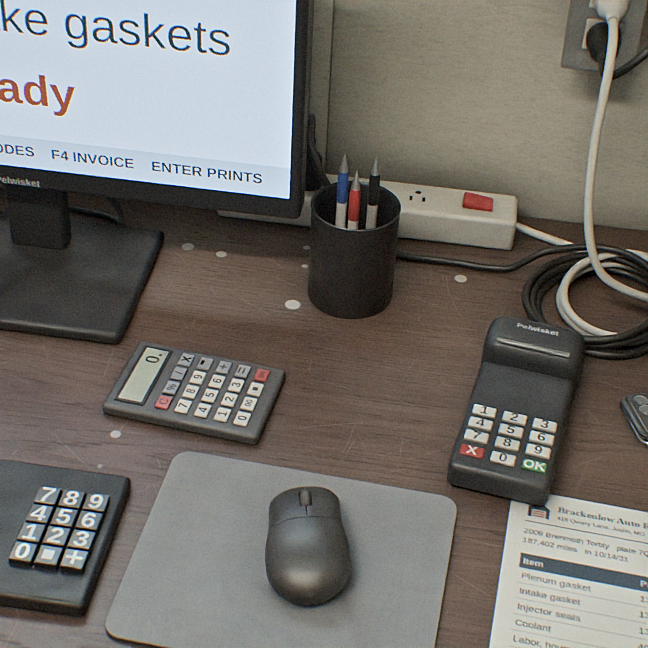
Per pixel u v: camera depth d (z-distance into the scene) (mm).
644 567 984
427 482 1045
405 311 1217
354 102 1304
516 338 1117
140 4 1038
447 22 1237
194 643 908
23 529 961
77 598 921
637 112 1265
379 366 1154
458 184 1345
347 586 953
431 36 1248
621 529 1013
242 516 1002
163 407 1080
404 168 1343
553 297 1245
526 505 1029
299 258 1276
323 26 1258
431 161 1333
